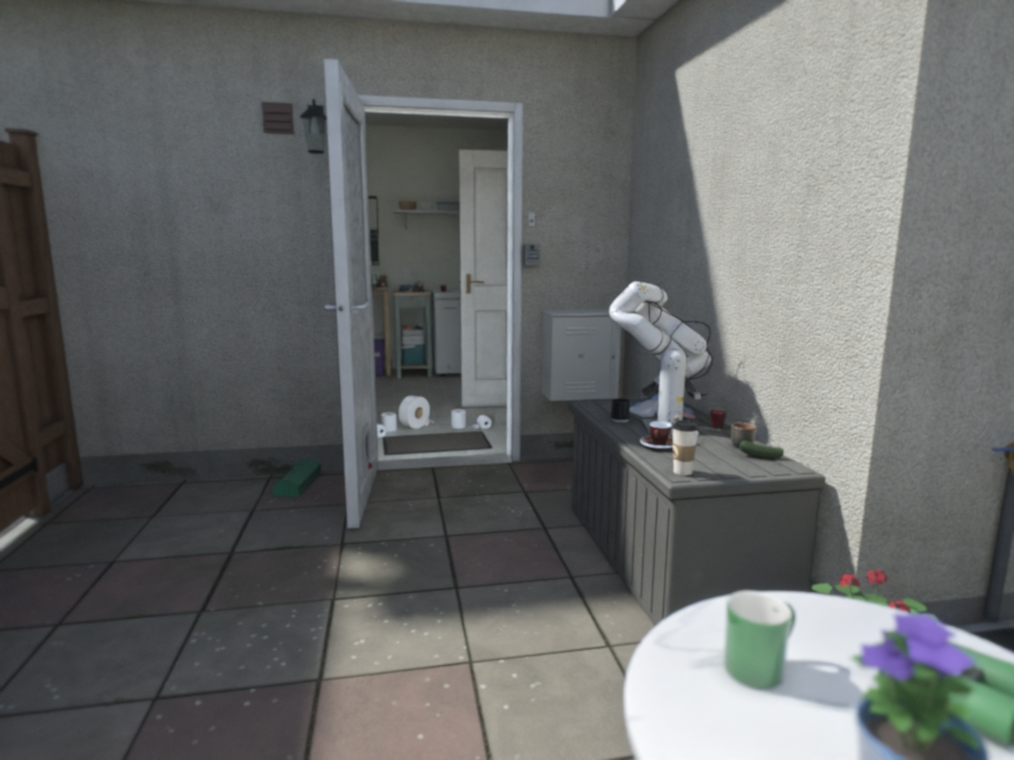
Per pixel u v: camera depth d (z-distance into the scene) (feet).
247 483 11.516
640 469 7.197
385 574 8.336
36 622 7.223
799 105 7.162
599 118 11.823
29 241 10.195
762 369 8.049
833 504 6.820
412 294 20.347
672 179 10.409
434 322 20.738
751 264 8.217
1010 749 2.375
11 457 9.291
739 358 8.575
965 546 6.722
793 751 2.359
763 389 8.041
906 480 6.407
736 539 6.746
